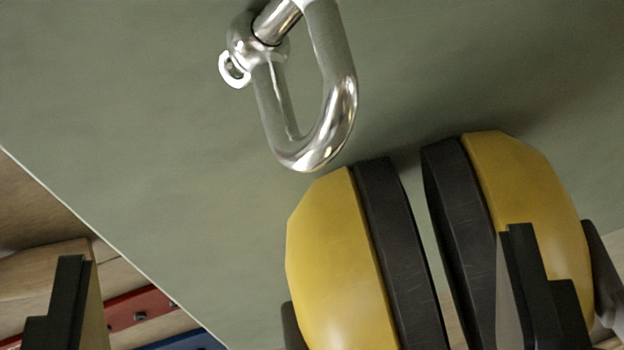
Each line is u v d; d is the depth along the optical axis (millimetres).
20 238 926
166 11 411
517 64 481
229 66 428
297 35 437
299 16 403
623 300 473
